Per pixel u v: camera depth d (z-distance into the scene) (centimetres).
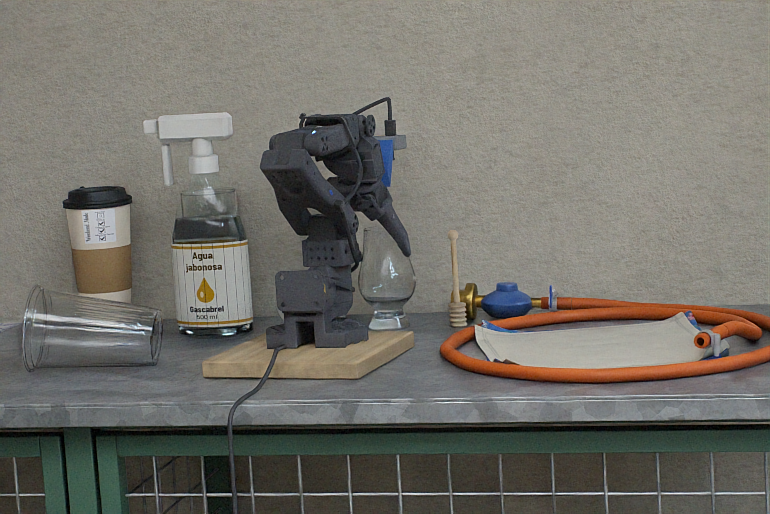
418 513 228.6
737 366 179.1
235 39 225.0
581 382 177.8
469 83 219.6
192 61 226.6
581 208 218.9
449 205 222.2
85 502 188.3
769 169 213.5
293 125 225.0
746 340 194.4
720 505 220.3
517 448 177.8
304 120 203.0
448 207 222.3
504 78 218.6
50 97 231.2
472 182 221.2
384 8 220.5
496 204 221.0
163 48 227.2
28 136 232.6
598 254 219.2
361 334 197.1
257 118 225.8
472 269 222.7
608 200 218.0
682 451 174.4
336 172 208.3
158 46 227.3
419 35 220.1
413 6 219.8
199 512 234.8
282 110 225.0
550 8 216.3
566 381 178.3
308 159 192.0
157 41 227.2
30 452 188.9
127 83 228.8
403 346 198.8
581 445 176.4
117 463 187.0
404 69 221.1
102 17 228.3
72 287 234.2
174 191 229.5
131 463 235.9
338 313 202.6
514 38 217.7
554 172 218.9
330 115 204.1
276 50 224.1
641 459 221.6
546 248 220.4
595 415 172.6
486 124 219.9
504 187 220.5
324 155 208.4
